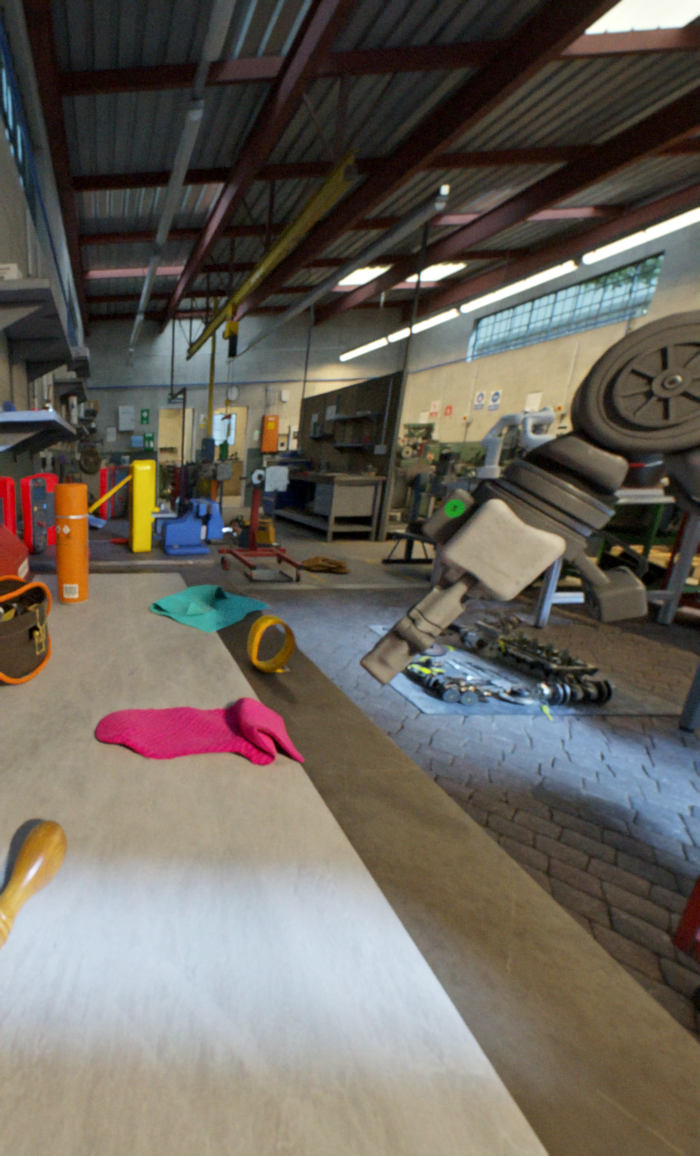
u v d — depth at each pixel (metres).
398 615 3.377
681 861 1.349
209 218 4.923
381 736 0.427
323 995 0.223
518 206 4.631
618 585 0.290
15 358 1.768
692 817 1.505
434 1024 0.211
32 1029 0.213
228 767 0.386
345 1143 0.176
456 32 2.823
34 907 0.271
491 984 0.229
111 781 0.374
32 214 2.816
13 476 1.843
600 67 3.139
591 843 1.417
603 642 2.827
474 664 2.544
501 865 0.293
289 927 0.256
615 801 1.581
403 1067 0.197
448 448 7.603
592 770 1.732
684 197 4.626
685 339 0.233
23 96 2.478
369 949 0.243
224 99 3.333
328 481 6.044
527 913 0.263
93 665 0.581
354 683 2.420
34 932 0.257
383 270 7.167
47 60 2.473
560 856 1.376
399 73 3.138
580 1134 0.178
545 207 4.348
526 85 3.286
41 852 0.275
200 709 0.466
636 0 2.647
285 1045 0.205
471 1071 0.195
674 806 1.551
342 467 6.853
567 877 1.309
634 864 1.343
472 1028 0.212
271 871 0.290
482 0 2.615
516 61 2.749
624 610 0.292
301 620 3.331
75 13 2.619
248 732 0.392
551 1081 0.193
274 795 0.354
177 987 0.228
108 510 1.815
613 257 5.324
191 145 2.602
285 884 0.281
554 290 6.054
